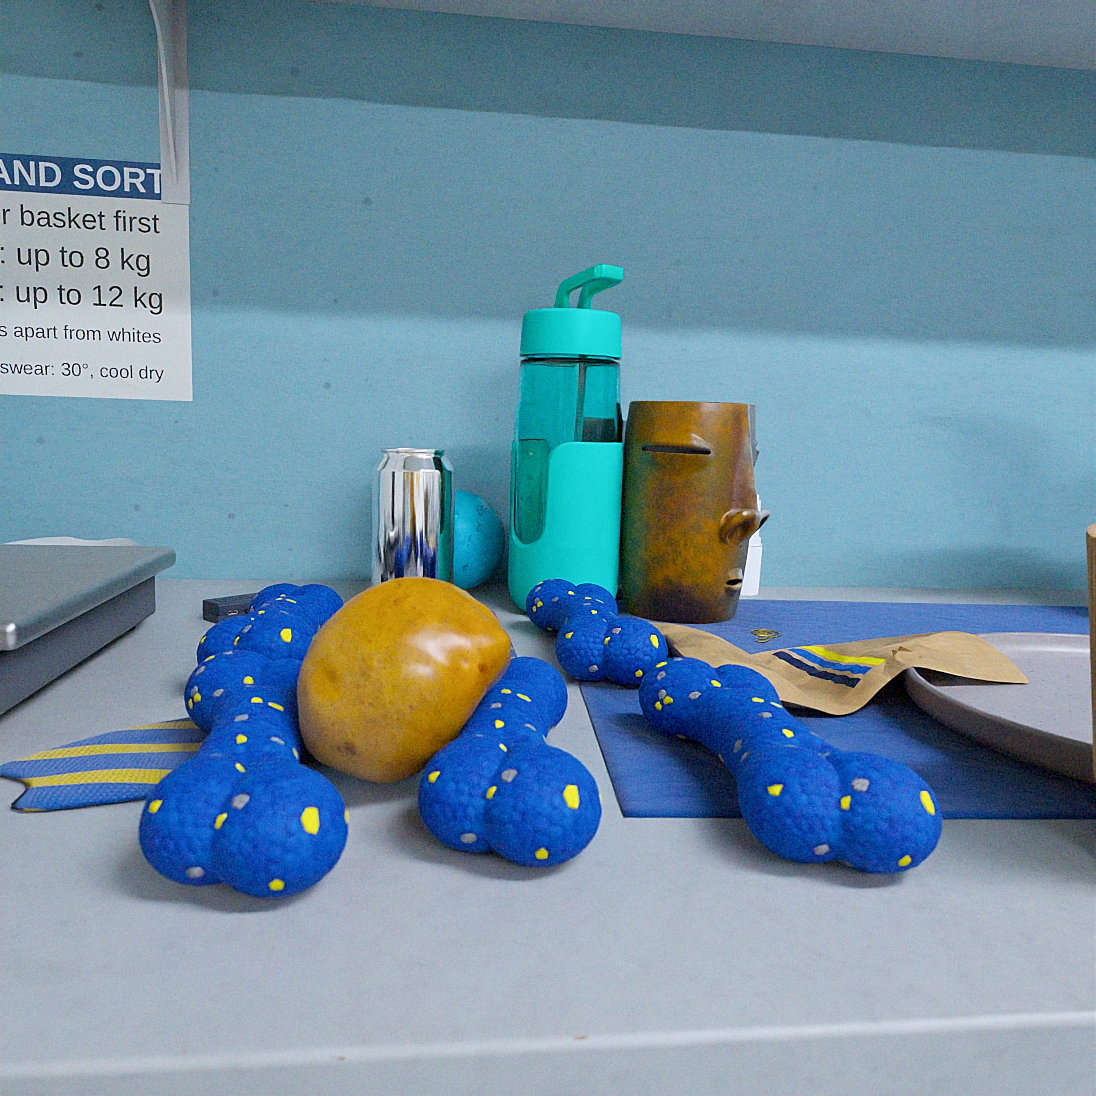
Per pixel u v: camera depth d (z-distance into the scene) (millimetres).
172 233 775
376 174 788
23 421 783
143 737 402
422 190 794
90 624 513
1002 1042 234
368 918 271
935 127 840
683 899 288
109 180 763
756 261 838
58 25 742
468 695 342
